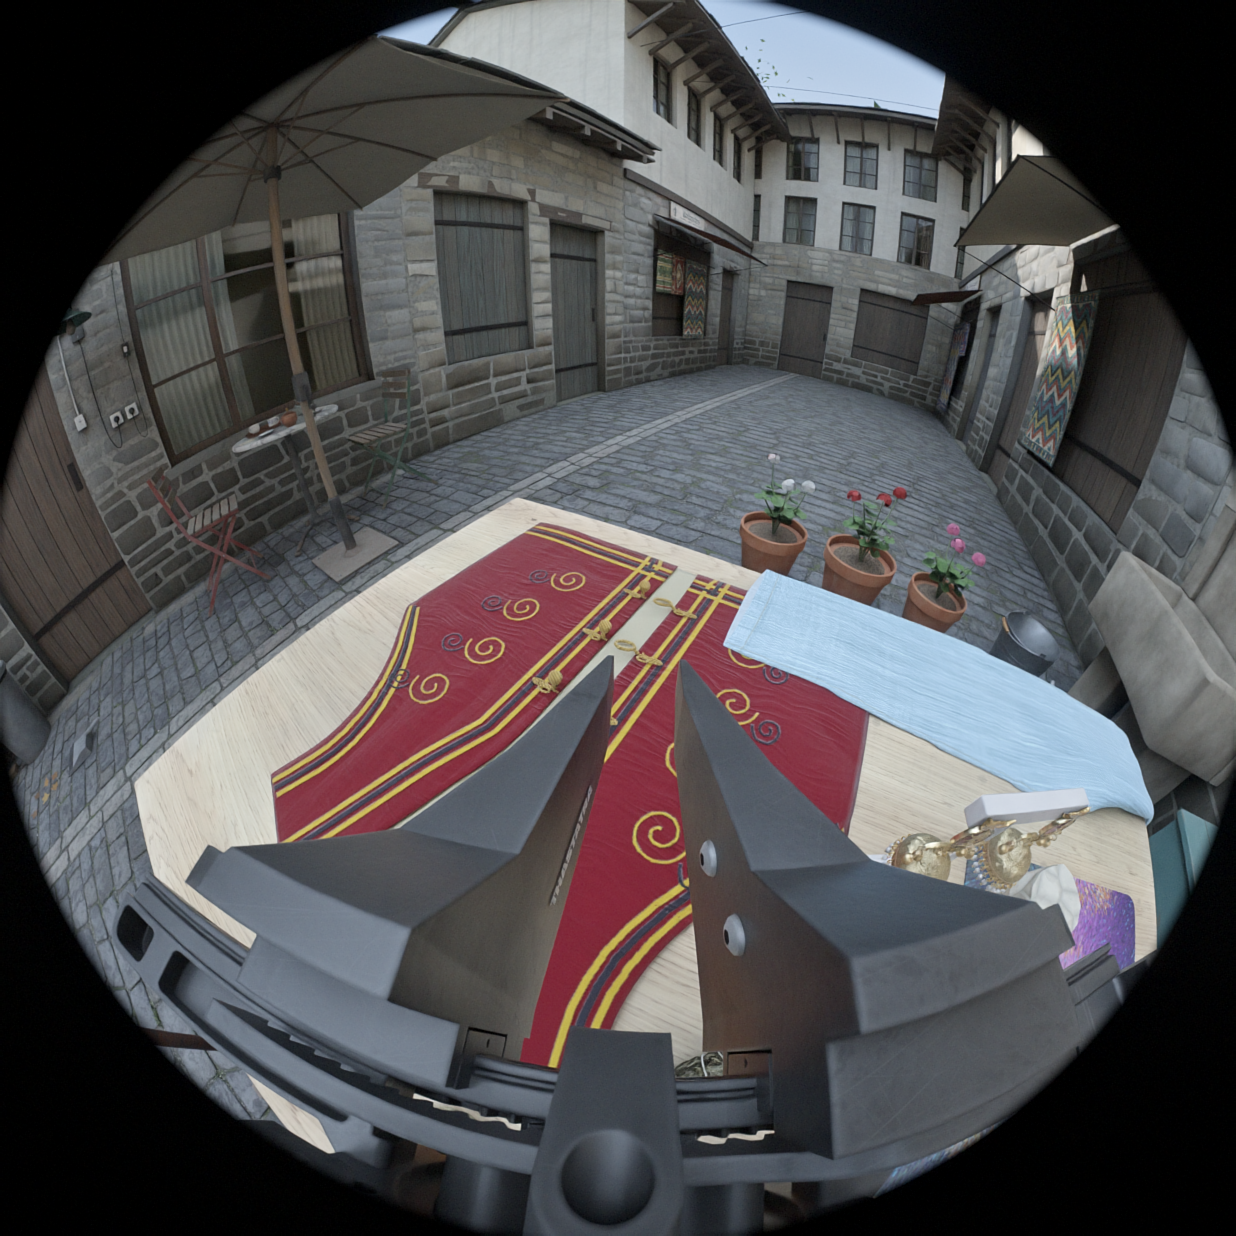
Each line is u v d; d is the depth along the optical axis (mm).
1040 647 1101
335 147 713
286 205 1007
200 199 548
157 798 200
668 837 235
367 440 2016
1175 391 521
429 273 2268
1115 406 1079
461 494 2400
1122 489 1085
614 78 2128
